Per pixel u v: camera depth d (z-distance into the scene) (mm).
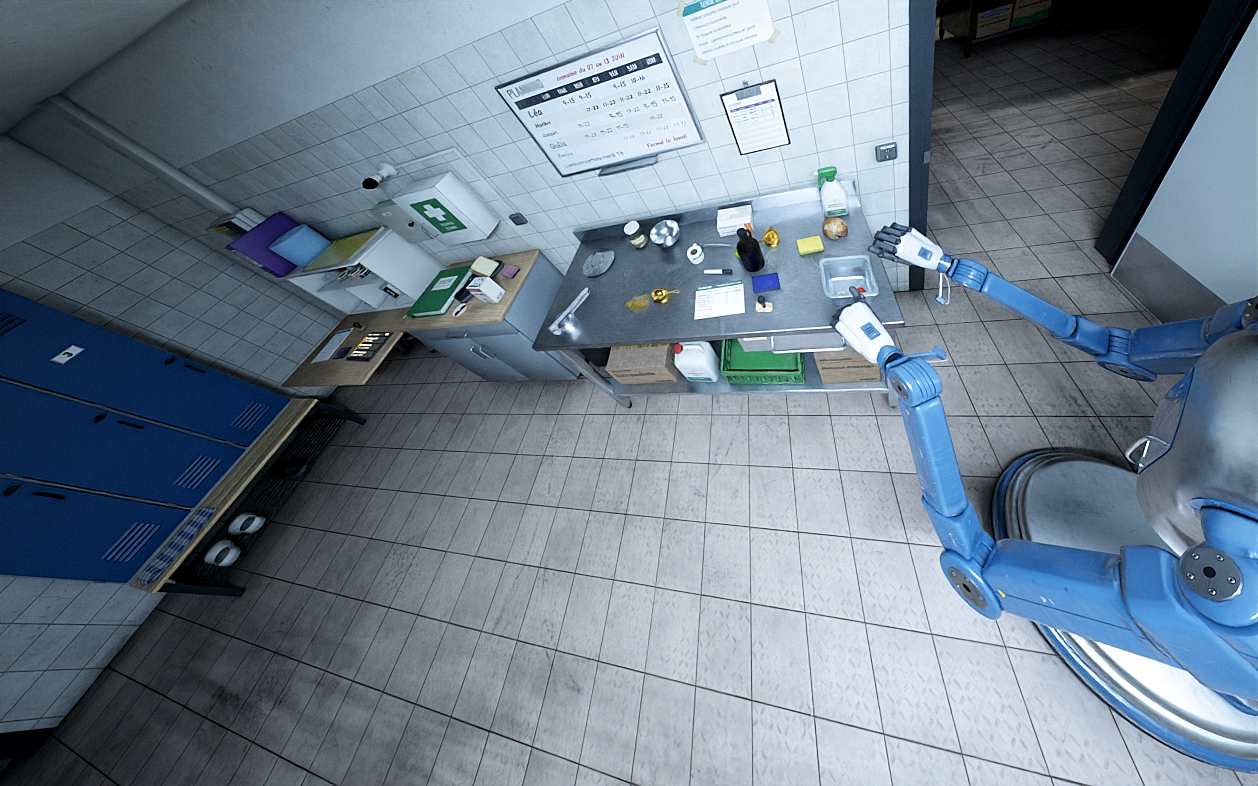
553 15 1276
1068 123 2577
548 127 1592
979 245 2121
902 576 1290
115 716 1822
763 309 1312
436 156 1795
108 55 1579
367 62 1487
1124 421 1388
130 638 2102
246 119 1777
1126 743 951
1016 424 1486
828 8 1162
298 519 2312
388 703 1506
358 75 1534
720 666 1279
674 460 1822
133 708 1821
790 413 1801
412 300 2370
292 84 1605
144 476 2003
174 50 1558
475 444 2279
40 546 1720
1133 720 917
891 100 1339
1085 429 1408
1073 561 617
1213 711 819
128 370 2024
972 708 1060
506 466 2101
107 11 1176
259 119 1767
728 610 1373
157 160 2042
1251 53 1054
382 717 1481
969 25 3455
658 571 1526
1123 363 953
